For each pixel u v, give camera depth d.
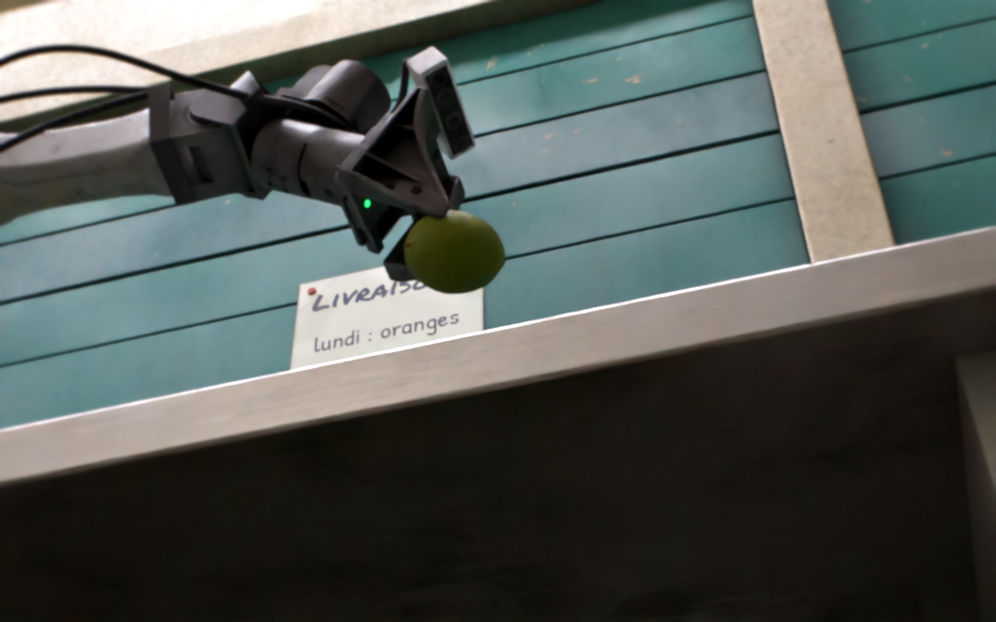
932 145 1.559
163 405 0.772
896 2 1.736
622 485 0.772
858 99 1.638
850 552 0.816
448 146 1.209
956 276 0.686
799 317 0.695
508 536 0.801
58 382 1.677
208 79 1.980
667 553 0.814
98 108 1.210
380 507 0.782
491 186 1.706
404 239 1.155
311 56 1.957
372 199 1.087
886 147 1.576
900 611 0.856
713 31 1.791
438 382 0.729
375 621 0.856
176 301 1.721
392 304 1.612
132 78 2.008
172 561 0.813
